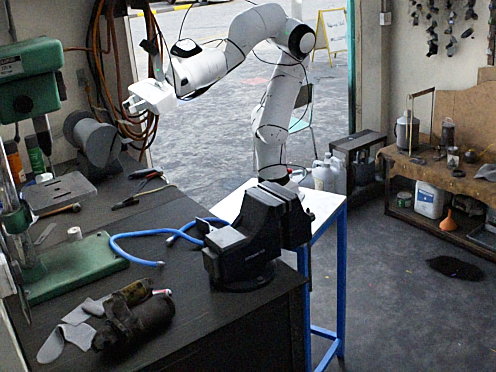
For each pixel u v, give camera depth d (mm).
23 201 1962
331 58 8460
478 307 2532
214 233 1374
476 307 2534
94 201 1941
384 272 2907
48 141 1328
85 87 2289
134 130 2592
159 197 1925
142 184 2039
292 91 1713
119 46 2403
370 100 3734
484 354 2224
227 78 7693
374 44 3539
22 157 2279
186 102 6638
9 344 917
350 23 3615
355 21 3561
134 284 1218
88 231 1724
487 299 2580
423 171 3023
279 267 1440
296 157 4606
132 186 2040
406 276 2850
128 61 2456
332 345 2221
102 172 2136
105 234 1624
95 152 1990
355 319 2563
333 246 3212
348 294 2756
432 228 3187
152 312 1198
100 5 2149
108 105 2464
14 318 1303
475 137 3148
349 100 3884
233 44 1503
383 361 2273
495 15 2787
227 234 1364
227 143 5088
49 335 1233
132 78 2497
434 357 2254
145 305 1205
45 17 2148
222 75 1403
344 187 3536
